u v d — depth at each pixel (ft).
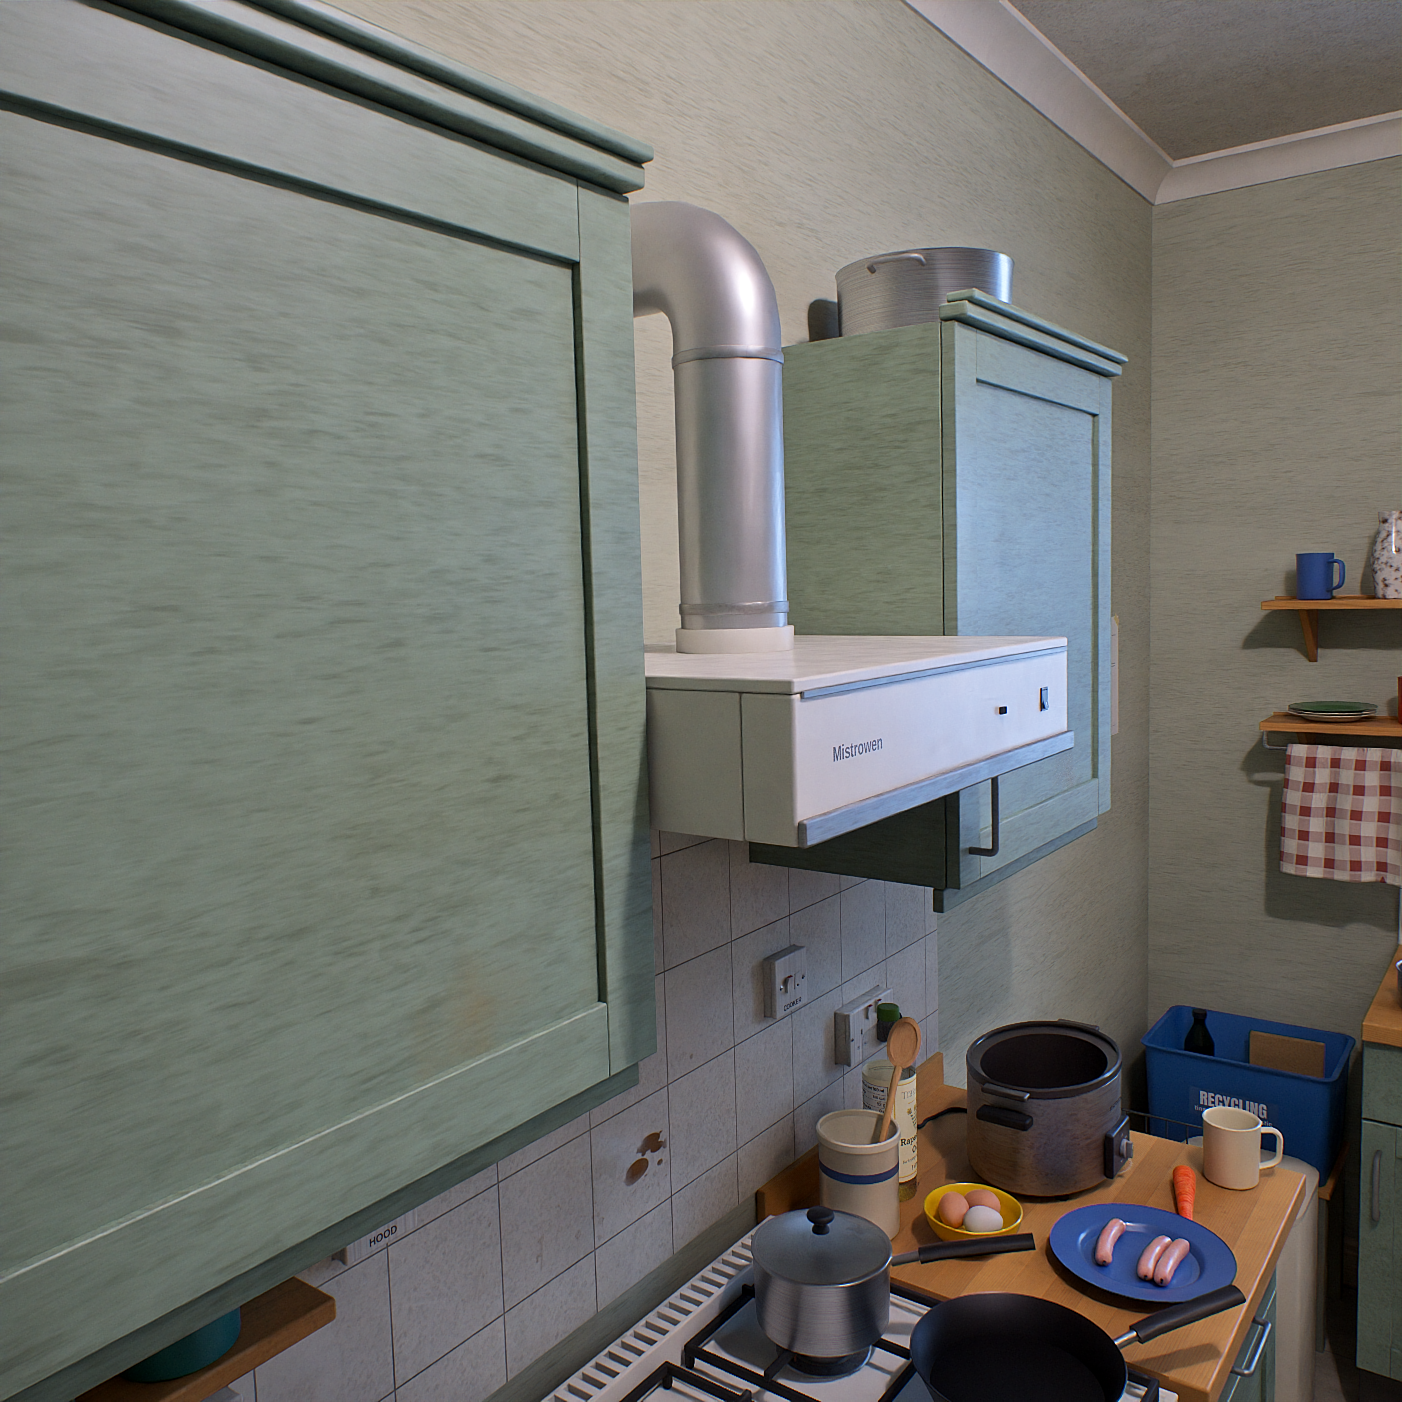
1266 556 9.931
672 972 5.034
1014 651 4.082
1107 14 7.224
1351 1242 9.992
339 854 2.446
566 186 2.887
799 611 5.211
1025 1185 5.774
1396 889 9.581
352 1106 2.492
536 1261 4.417
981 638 4.529
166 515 2.126
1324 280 9.499
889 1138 5.665
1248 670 10.093
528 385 2.841
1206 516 10.182
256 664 2.279
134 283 2.066
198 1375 2.931
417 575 2.588
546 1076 2.927
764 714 2.997
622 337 3.071
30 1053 1.966
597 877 3.086
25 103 1.904
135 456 2.077
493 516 2.763
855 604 5.043
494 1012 2.814
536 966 2.924
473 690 2.729
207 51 2.133
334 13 2.245
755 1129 5.591
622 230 3.058
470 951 2.747
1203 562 10.229
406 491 2.557
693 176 5.020
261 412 2.272
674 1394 4.600
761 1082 5.620
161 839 2.137
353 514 2.448
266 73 2.229
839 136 5.974
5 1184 1.940
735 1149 5.460
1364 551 9.502
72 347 1.985
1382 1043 7.920
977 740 3.853
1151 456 10.406
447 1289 4.067
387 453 2.513
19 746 1.937
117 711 2.065
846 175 6.042
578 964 3.048
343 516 2.429
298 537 2.345
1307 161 9.447
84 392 2.003
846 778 3.167
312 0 2.206
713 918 5.264
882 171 6.345
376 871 2.524
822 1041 6.070
